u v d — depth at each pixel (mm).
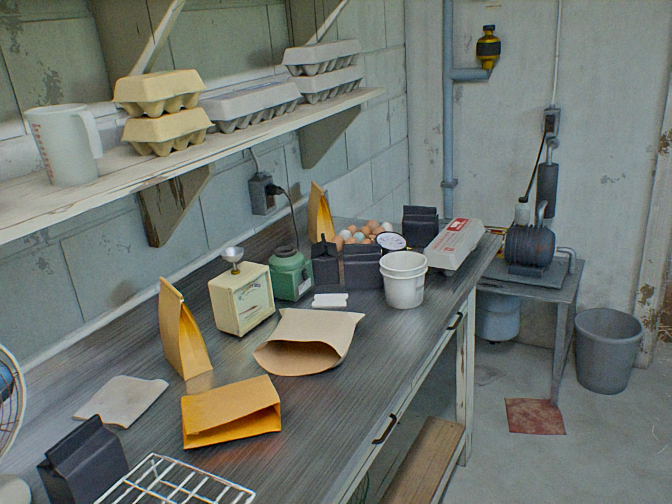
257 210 1615
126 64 1108
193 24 1335
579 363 2364
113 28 1087
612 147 2187
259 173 1585
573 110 2203
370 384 1107
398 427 1965
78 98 1096
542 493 1898
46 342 1103
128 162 1034
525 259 2214
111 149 1160
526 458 2046
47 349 1111
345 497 1110
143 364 1241
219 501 870
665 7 1933
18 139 1006
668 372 2426
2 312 1017
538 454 2059
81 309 1164
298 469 917
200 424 987
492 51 2168
